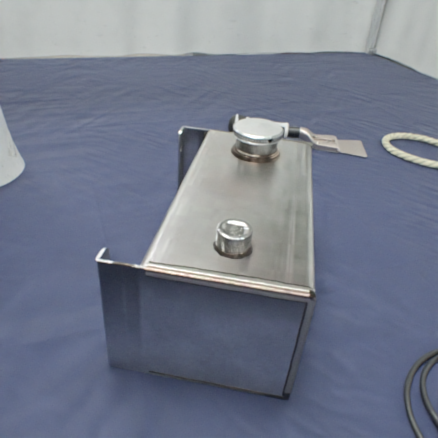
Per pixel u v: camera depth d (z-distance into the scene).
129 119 0.809
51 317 0.397
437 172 0.705
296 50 1.362
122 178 0.621
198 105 0.898
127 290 0.303
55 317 0.397
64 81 0.972
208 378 0.344
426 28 1.225
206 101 0.922
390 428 0.328
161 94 0.941
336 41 1.399
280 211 0.359
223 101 0.929
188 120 0.824
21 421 0.314
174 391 0.342
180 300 0.300
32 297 0.416
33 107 0.828
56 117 0.794
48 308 0.406
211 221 0.341
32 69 1.032
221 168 0.417
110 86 0.964
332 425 0.327
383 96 1.034
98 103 0.869
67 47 1.152
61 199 0.564
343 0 1.328
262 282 0.284
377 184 0.657
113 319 0.324
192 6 1.202
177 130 0.780
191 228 0.331
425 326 0.418
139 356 0.343
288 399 0.343
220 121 0.831
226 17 1.228
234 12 1.227
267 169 0.422
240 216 0.349
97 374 0.350
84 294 0.424
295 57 1.308
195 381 0.348
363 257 0.503
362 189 0.640
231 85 1.029
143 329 0.324
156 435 0.312
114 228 0.518
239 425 0.322
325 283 0.461
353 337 0.401
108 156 0.676
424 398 0.345
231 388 0.345
